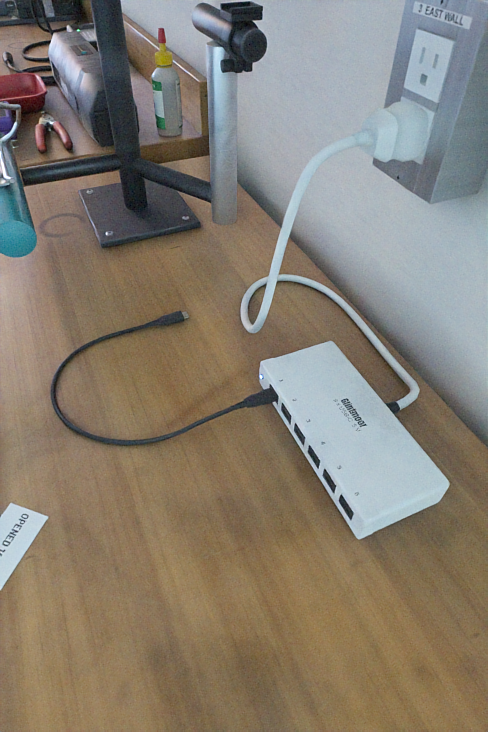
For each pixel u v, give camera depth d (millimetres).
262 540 312
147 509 326
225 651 267
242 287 499
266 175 648
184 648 268
